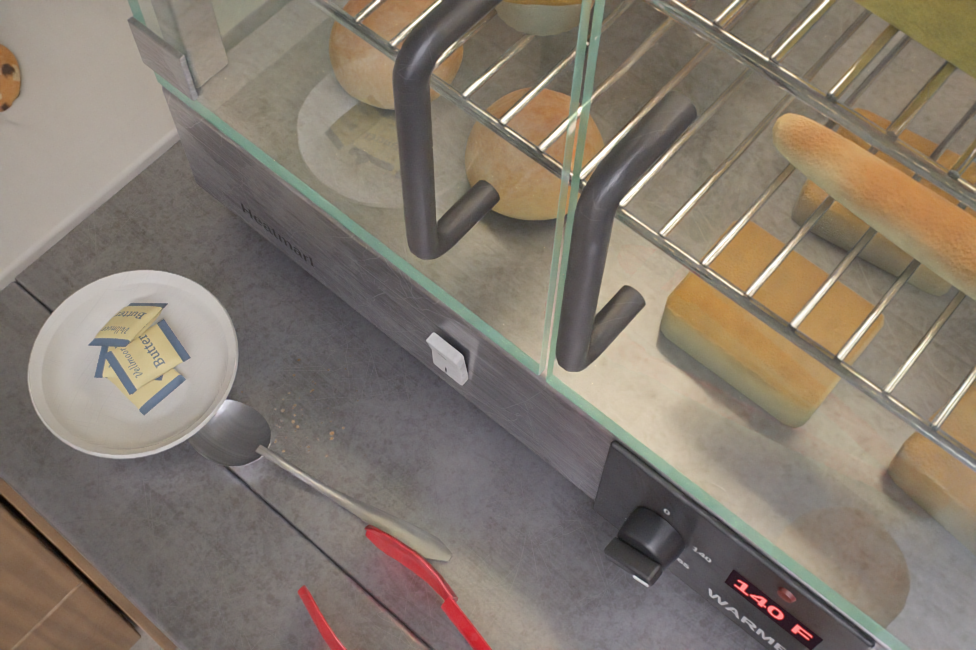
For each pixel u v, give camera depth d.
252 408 0.723
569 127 0.418
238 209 0.747
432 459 0.717
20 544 1.074
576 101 0.408
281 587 0.681
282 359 0.746
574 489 0.709
